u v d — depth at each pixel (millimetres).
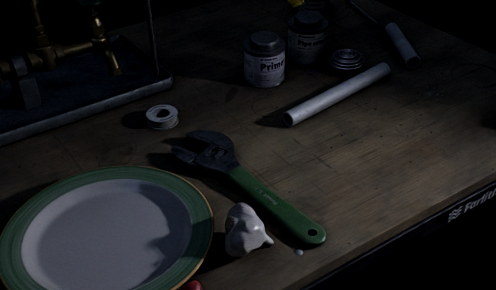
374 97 1079
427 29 1276
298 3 1030
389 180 902
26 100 1051
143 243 801
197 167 921
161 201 863
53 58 1054
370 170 921
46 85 1125
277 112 1049
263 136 995
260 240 776
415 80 1120
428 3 3378
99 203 864
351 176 911
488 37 3051
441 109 1045
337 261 789
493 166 923
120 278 756
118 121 1037
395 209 853
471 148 958
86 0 1046
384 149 961
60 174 929
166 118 1012
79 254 789
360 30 1282
